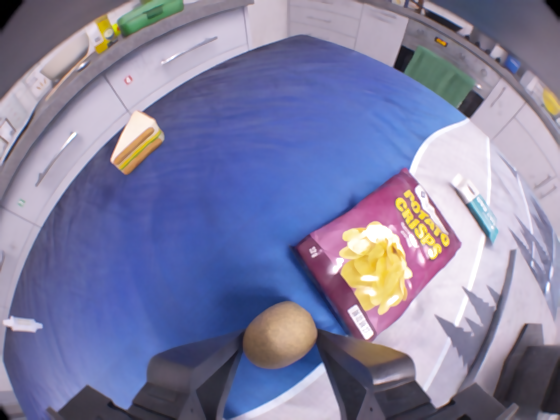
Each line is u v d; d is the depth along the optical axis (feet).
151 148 0.792
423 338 0.500
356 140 0.814
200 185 0.731
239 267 0.614
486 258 0.590
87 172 0.804
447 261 0.522
